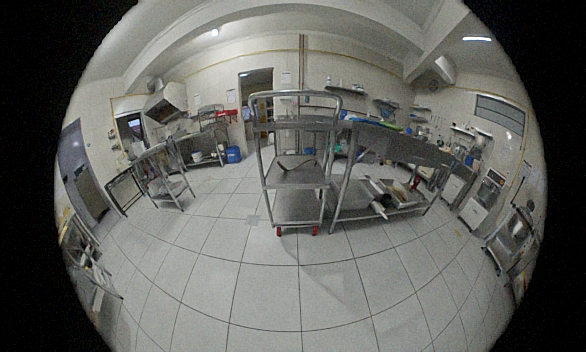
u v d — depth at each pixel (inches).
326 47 49.92
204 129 68.97
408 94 65.74
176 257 22.50
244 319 14.74
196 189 58.19
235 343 9.22
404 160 20.41
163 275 15.46
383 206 35.22
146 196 47.39
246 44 43.18
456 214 35.41
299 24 31.87
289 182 25.94
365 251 30.61
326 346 10.49
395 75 56.78
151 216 33.22
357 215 32.90
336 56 54.79
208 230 35.04
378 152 22.88
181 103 55.21
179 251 24.70
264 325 14.41
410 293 15.91
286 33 40.59
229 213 43.67
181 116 63.07
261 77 121.56
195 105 66.70
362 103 79.68
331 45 48.34
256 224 40.20
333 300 19.82
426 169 67.90
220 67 51.67
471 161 21.66
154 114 45.51
